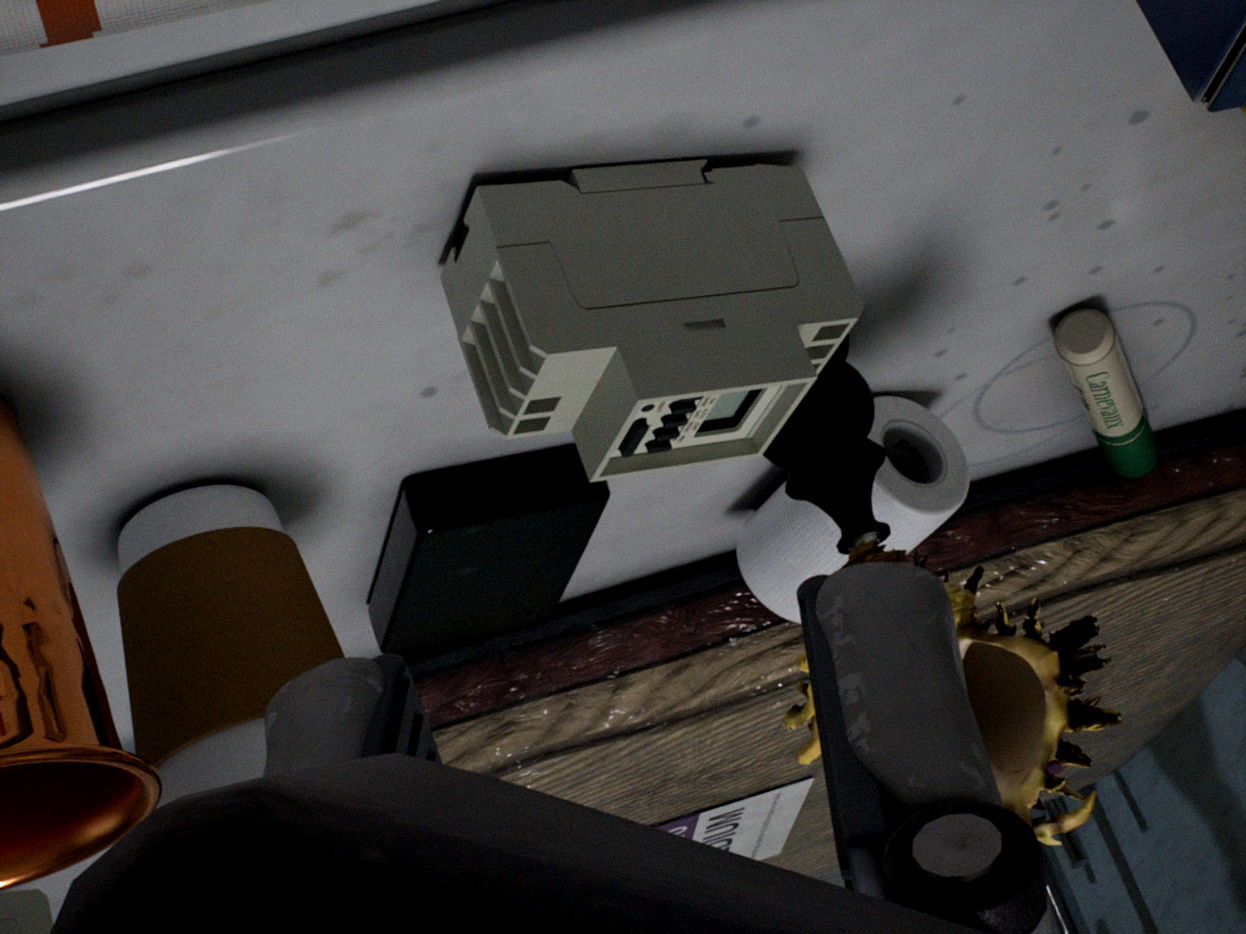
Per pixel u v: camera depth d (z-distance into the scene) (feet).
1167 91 1.729
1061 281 1.994
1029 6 1.543
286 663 1.675
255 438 1.739
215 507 1.753
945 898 0.470
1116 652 2.612
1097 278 2.015
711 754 2.407
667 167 1.558
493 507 1.895
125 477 1.724
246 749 1.626
